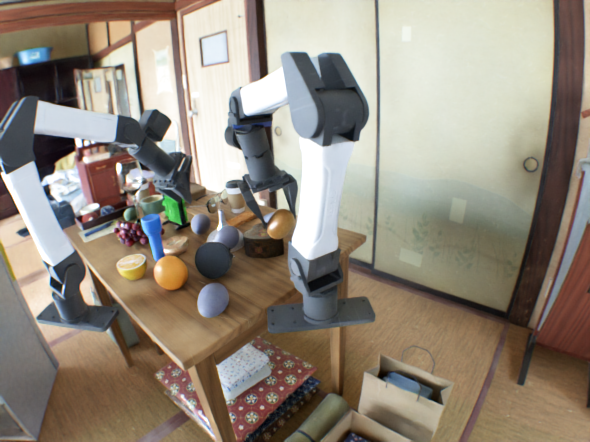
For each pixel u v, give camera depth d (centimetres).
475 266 151.3
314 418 100.8
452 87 132.0
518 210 129.2
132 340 144.6
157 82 290.6
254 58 199.6
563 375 106.7
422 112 145.5
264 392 102.7
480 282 151.7
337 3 156.0
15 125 41.9
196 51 238.2
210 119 253.0
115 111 311.7
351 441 83.7
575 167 106.1
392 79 149.5
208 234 97.1
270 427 101.8
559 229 117.5
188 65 250.5
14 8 144.6
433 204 157.2
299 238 54.1
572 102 98.6
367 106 43.3
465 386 114.0
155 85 295.0
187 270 70.9
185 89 262.8
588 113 87.0
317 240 51.8
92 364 131.5
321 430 97.1
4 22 144.3
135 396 116.9
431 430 81.9
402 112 152.2
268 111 58.6
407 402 84.5
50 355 121.0
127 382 123.6
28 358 102.5
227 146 249.3
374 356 135.9
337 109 40.8
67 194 345.6
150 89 304.0
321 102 39.8
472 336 139.5
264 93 53.1
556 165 110.6
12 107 44.9
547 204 117.7
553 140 108.6
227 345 63.0
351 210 197.0
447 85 133.2
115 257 85.5
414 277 177.9
